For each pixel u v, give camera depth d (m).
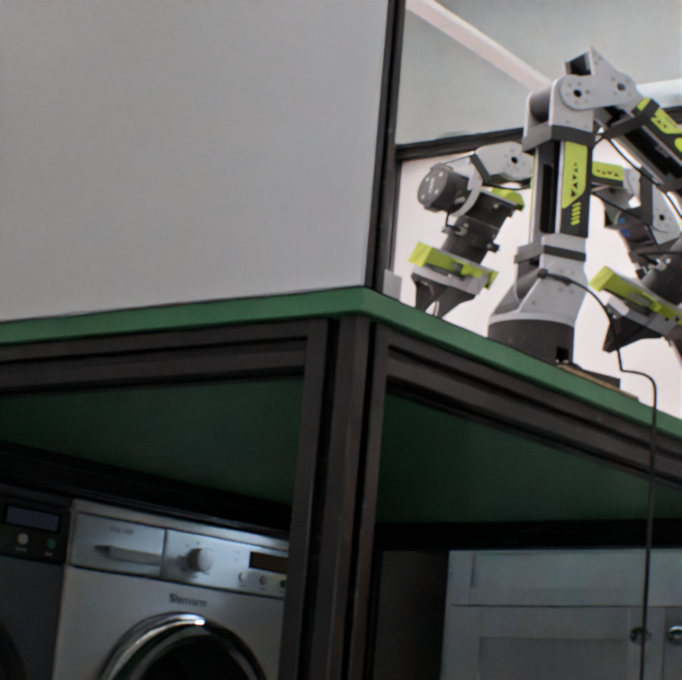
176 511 2.670
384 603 3.336
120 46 1.729
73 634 2.706
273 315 1.535
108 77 1.725
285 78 1.598
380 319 1.515
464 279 2.262
